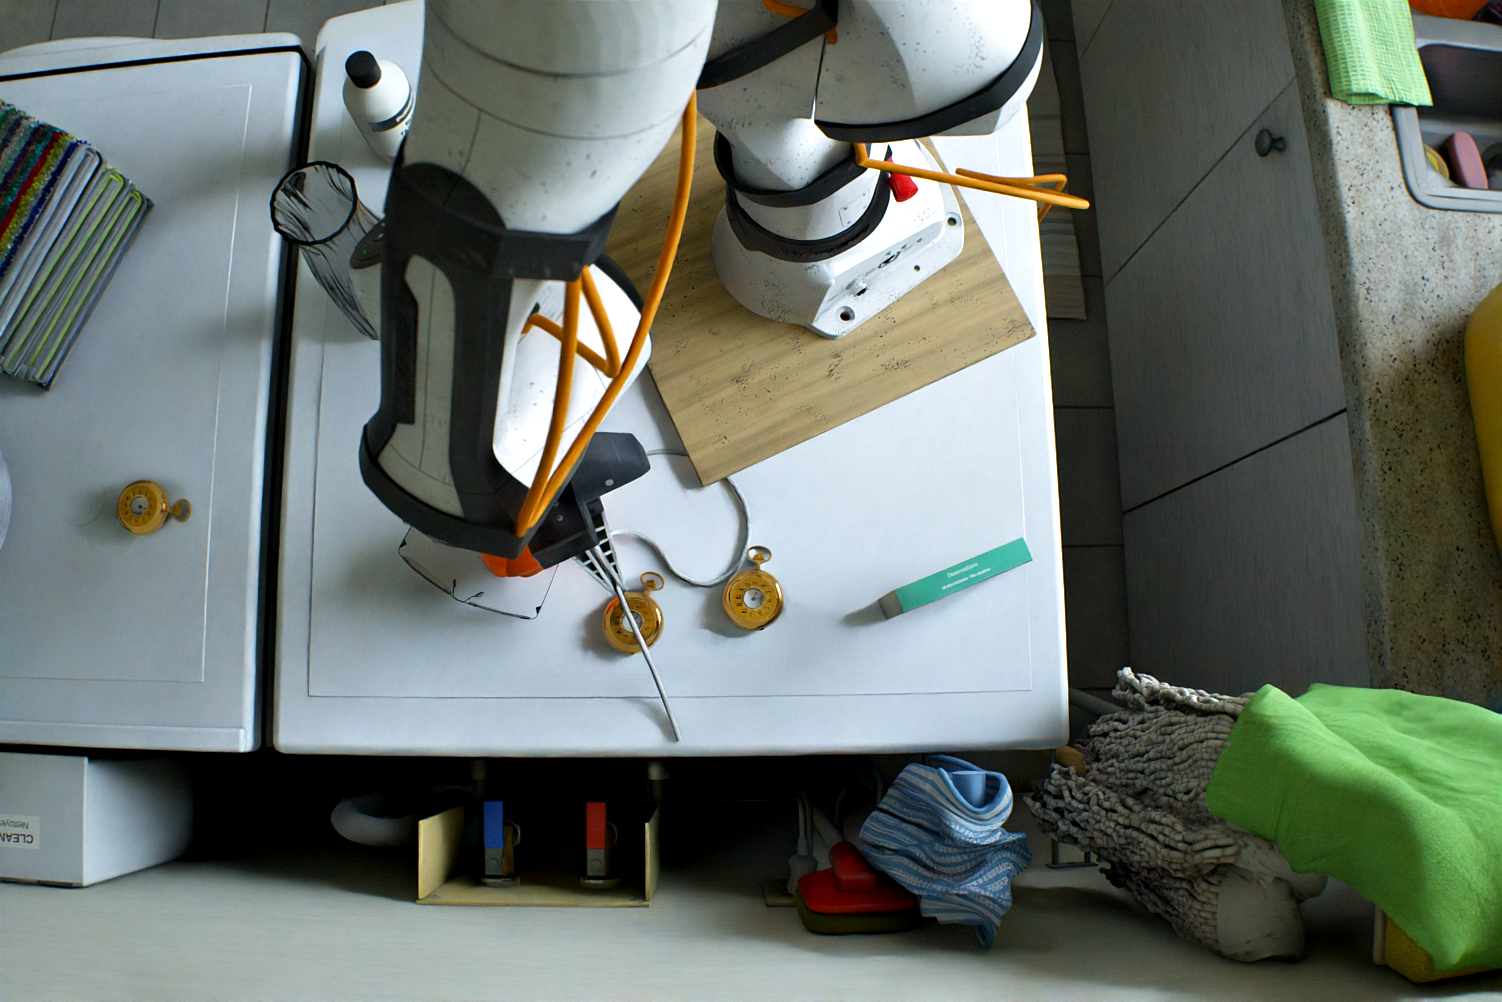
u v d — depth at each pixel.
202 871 1.043
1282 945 0.635
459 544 0.562
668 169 0.971
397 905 0.912
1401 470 0.988
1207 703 0.731
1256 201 1.265
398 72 0.893
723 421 0.935
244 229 0.981
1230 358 1.359
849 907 0.802
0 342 0.851
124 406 0.955
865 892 0.833
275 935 0.777
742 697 0.909
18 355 0.894
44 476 0.945
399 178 0.406
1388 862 0.555
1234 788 0.645
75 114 1.002
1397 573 0.973
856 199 0.767
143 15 2.081
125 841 0.983
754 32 0.585
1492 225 1.029
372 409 0.947
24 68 1.012
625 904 0.917
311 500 0.936
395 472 0.549
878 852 0.828
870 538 0.928
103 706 0.914
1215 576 1.416
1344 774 0.598
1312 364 1.152
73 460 0.947
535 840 1.345
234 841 1.267
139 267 0.976
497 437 0.522
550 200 0.407
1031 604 0.920
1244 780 0.641
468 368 0.461
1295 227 1.174
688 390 0.939
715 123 0.671
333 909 0.885
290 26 2.071
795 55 0.591
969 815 0.736
